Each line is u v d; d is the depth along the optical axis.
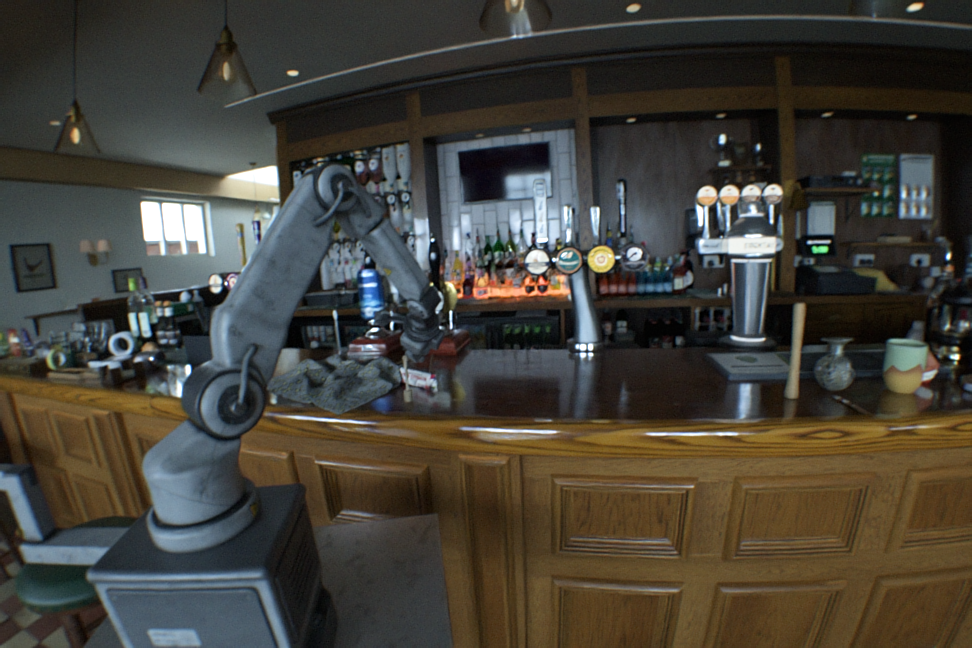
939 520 0.691
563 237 3.054
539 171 2.947
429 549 0.645
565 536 0.891
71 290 3.224
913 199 2.367
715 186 2.679
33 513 0.331
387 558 0.625
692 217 2.674
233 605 0.334
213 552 0.352
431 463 0.943
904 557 0.715
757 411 0.719
